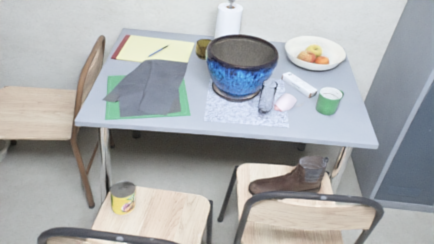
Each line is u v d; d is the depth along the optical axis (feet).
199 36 7.099
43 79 7.845
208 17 6.987
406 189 7.135
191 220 5.284
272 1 6.786
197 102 5.696
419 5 6.296
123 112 5.399
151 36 6.960
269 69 5.378
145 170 7.652
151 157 7.905
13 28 7.204
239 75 5.283
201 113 5.523
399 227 7.231
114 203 5.166
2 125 6.312
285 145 8.462
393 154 6.676
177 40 6.932
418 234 7.171
